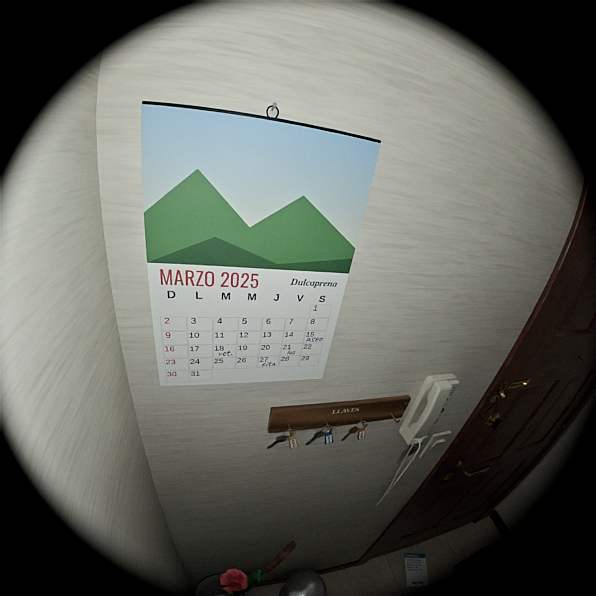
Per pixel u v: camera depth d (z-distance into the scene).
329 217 0.393
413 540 1.432
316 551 1.102
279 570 1.154
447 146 0.387
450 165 0.403
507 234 0.493
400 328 0.542
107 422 0.355
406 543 1.427
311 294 0.448
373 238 0.434
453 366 0.646
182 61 0.272
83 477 0.268
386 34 0.298
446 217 0.445
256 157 0.335
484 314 0.584
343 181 0.373
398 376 0.613
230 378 0.494
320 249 0.414
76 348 0.275
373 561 1.406
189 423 0.537
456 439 0.830
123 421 0.423
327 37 0.290
